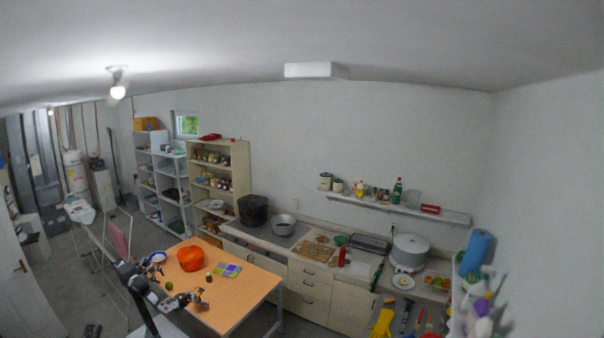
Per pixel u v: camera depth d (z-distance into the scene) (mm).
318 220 2652
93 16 315
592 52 215
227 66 1272
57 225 3392
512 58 517
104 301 2285
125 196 5242
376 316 1505
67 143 3892
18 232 1712
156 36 547
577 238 369
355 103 2141
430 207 1958
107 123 4649
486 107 1570
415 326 1368
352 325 2035
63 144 3813
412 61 901
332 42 713
